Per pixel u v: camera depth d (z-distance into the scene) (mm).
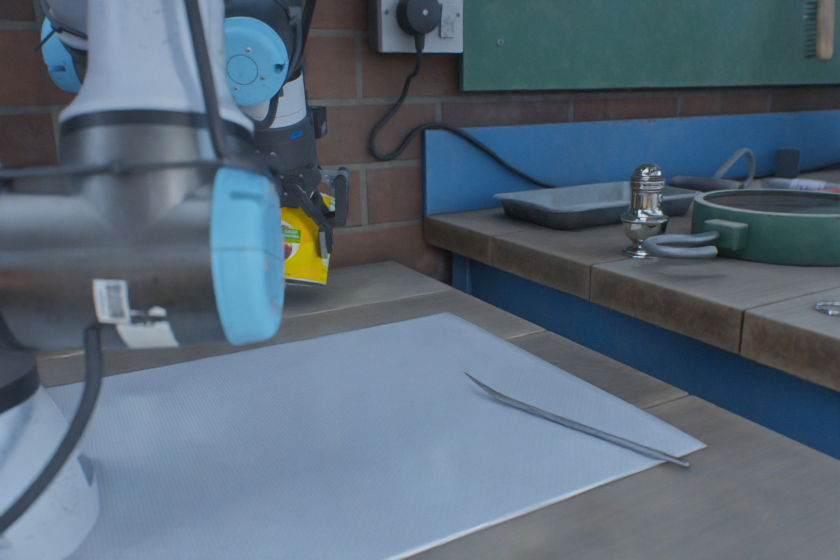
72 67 519
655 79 1104
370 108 917
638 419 489
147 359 627
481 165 1004
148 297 301
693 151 1208
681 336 650
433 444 461
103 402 535
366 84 907
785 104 1319
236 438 475
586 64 1032
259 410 516
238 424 495
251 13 526
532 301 850
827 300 561
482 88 956
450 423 490
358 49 891
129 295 300
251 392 548
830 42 1188
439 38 888
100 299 300
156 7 315
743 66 1194
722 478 419
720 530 370
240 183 311
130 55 312
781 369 521
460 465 434
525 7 959
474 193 1009
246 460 446
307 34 820
